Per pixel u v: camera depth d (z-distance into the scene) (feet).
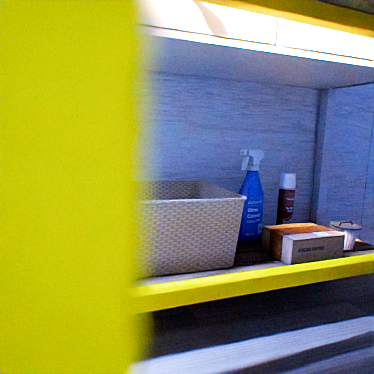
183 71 2.953
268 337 2.553
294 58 2.321
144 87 0.168
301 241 2.546
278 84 3.451
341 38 2.363
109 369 0.179
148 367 2.173
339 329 2.700
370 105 4.017
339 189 4.033
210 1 1.764
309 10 1.929
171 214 2.213
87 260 0.166
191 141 3.289
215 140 3.377
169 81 3.129
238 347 2.416
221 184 3.470
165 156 3.218
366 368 2.246
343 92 3.850
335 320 2.833
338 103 3.847
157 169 3.209
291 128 3.672
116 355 0.179
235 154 3.478
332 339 2.560
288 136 3.673
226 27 2.056
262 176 3.630
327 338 2.570
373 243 4.362
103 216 0.166
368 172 4.157
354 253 2.922
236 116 3.420
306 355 2.357
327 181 3.764
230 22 2.060
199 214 2.285
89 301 0.169
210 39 2.031
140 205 0.175
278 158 3.668
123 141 0.165
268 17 2.144
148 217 2.161
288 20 2.000
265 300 3.134
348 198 4.103
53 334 0.165
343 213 4.109
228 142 3.430
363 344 2.512
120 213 0.169
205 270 2.406
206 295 1.929
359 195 4.159
